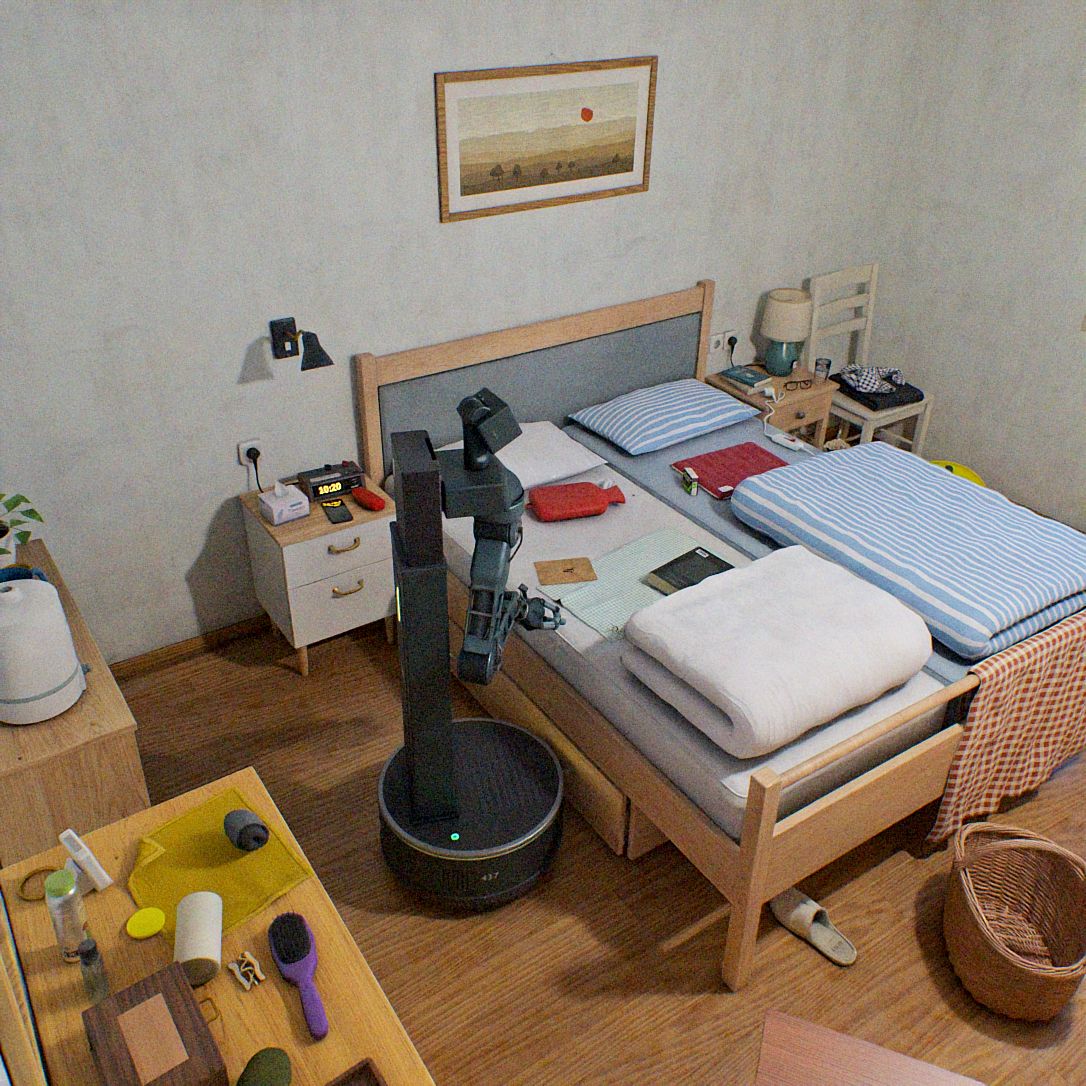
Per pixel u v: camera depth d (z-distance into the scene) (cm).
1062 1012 268.3
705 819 260.2
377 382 370.0
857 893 296.1
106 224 304.9
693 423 410.4
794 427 461.4
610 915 287.5
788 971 274.5
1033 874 287.1
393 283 363.2
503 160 365.4
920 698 281.9
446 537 352.3
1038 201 432.2
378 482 388.0
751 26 402.9
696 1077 250.3
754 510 345.3
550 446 385.9
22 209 292.1
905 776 273.2
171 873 183.1
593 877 298.3
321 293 349.9
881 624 271.8
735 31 399.7
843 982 272.4
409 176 349.7
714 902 292.0
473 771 298.1
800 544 330.5
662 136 401.2
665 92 393.4
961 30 441.2
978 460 486.7
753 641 263.2
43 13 276.7
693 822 262.8
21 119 283.4
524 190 375.3
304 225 336.8
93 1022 151.4
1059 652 290.4
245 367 346.3
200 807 195.9
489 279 384.7
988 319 463.5
